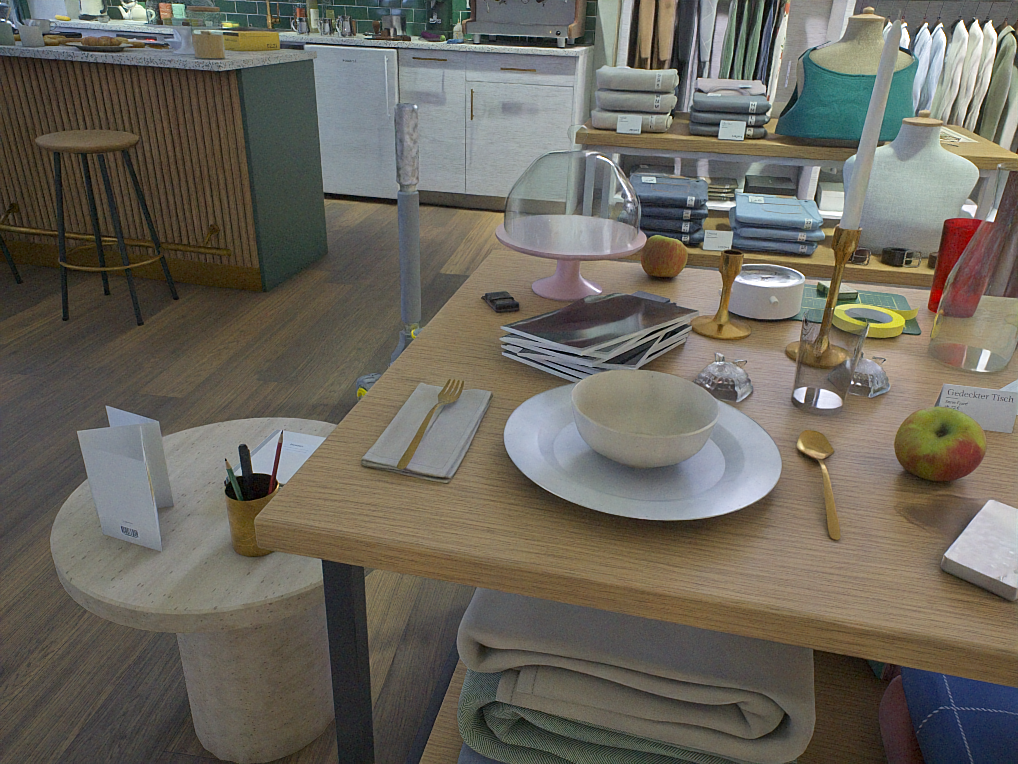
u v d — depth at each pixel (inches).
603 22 187.13
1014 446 32.95
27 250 140.75
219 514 47.34
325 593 29.69
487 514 27.37
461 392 34.89
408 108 81.31
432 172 187.42
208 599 40.77
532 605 36.72
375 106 182.21
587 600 25.03
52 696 57.08
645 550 25.86
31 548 71.68
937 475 29.45
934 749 37.44
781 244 93.09
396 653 61.52
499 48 171.57
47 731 54.46
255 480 44.85
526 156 180.87
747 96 111.58
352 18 199.23
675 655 34.28
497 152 181.96
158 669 59.48
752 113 106.58
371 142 186.04
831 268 90.71
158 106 123.40
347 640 30.50
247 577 42.36
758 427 32.06
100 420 92.81
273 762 52.67
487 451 31.17
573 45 185.30
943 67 167.18
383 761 52.94
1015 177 109.27
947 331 44.50
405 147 82.96
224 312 124.82
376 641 62.58
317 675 52.45
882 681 49.21
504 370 38.02
